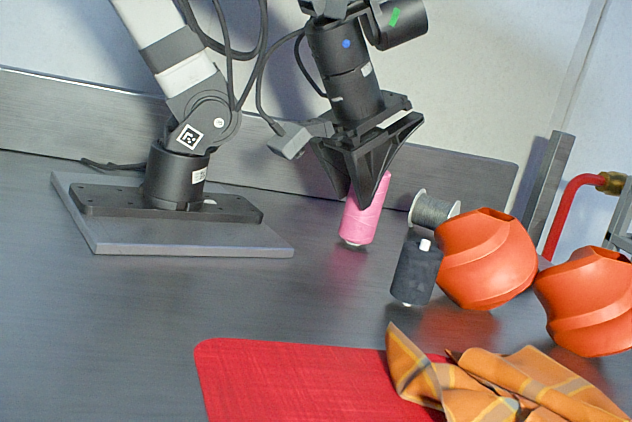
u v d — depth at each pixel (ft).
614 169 4.110
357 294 2.250
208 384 1.534
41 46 3.008
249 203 2.665
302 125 2.428
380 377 1.752
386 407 1.622
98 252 2.051
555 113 3.862
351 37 2.347
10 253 1.927
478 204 3.508
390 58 3.491
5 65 2.742
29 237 2.058
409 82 3.555
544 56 3.719
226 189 3.027
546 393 1.700
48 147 2.838
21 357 1.471
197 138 2.295
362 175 2.539
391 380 1.751
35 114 2.782
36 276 1.834
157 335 1.695
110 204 2.282
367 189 2.574
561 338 2.186
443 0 3.456
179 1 2.154
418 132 3.652
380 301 2.241
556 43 3.713
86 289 1.833
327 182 3.236
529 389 1.723
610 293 2.074
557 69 3.770
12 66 2.757
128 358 1.567
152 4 2.188
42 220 2.204
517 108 3.778
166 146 2.287
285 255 2.393
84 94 2.809
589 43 3.774
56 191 2.487
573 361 2.156
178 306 1.867
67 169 2.758
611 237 3.309
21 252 1.949
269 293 2.091
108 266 1.999
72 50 3.043
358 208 2.640
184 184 2.372
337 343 1.886
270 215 2.826
